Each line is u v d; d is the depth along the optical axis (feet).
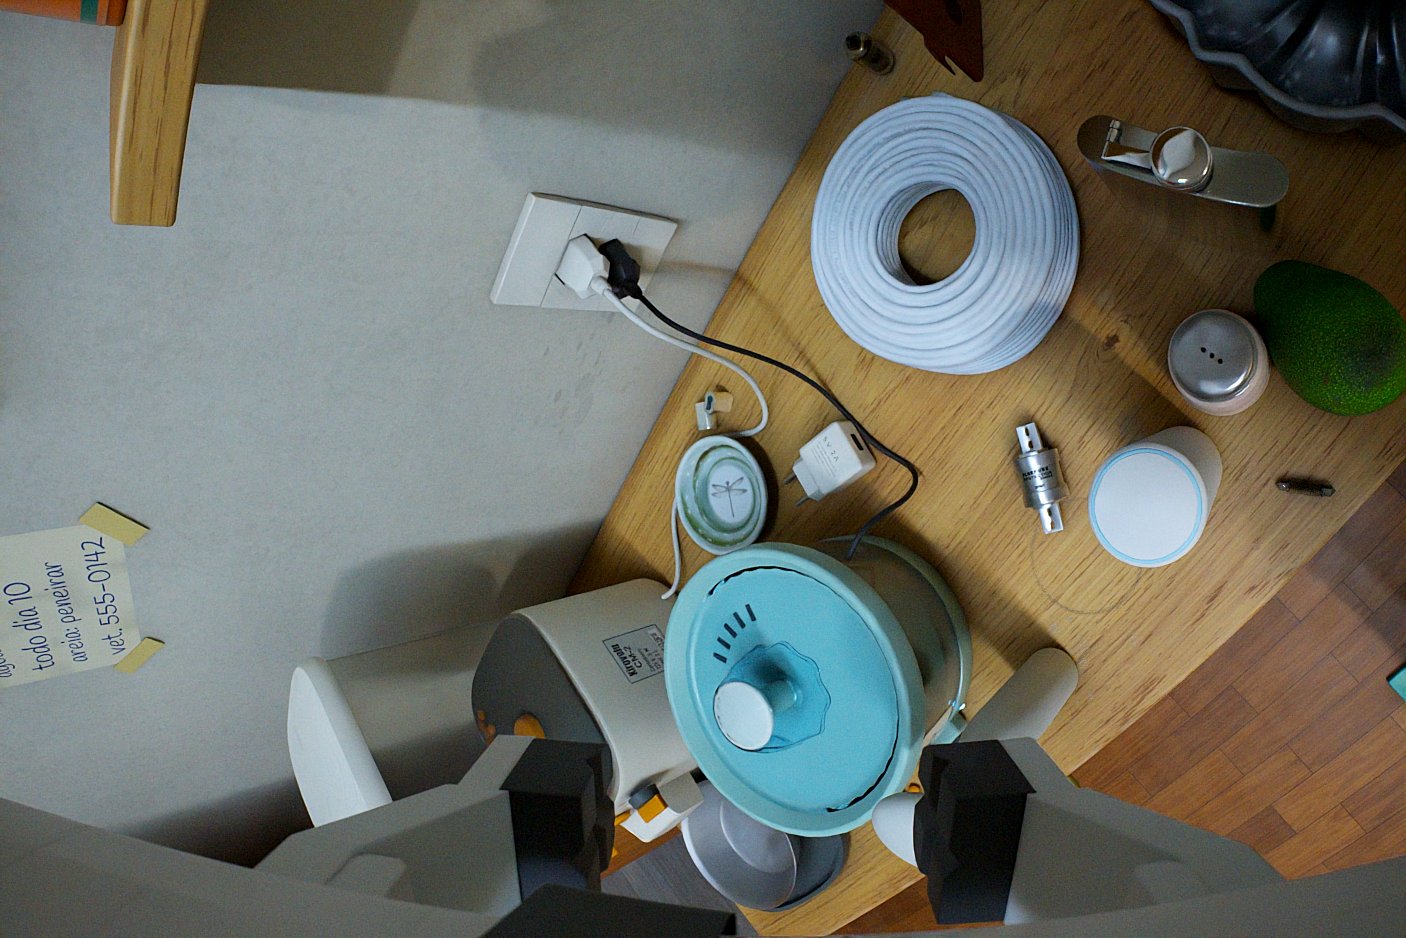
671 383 2.054
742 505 1.886
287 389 1.261
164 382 1.069
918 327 1.329
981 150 1.191
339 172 1.041
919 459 1.557
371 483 1.579
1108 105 1.168
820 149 1.638
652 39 1.219
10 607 1.093
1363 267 0.901
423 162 1.128
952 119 1.217
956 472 1.498
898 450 1.591
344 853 0.182
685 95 1.363
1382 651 2.568
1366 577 2.621
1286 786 2.890
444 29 0.978
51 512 1.052
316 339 1.232
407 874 0.178
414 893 0.201
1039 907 0.214
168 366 1.056
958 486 1.498
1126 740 3.523
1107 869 0.190
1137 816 0.195
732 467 1.897
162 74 0.440
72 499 1.069
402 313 1.324
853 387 1.656
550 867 0.240
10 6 0.418
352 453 1.481
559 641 1.753
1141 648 1.240
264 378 1.209
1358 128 0.792
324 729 1.324
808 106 1.587
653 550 2.179
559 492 2.085
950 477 1.509
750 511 1.867
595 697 1.675
